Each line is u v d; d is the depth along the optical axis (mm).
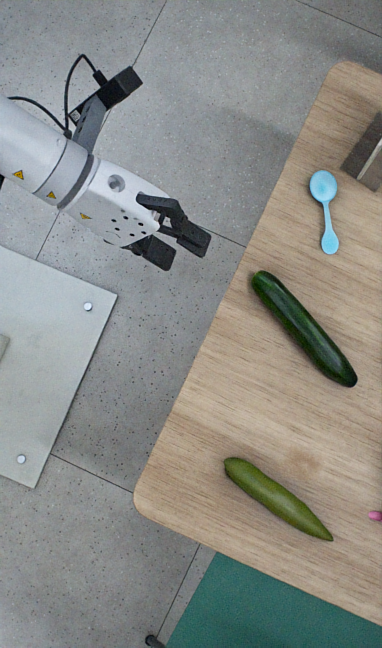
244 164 1950
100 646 1815
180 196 1942
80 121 1000
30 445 1860
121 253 1926
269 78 1977
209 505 1127
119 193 951
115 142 1960
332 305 1160
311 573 1114
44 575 1836
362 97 1198
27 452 1858
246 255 1170
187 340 1899
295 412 1142
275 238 1173
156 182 1946
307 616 1389
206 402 1145
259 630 1386
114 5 2004
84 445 1871
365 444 1136
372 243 1171
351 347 1152
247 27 1994
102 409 1881
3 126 897
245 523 1124
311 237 1172
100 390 1887
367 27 1992
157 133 1961
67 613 1825
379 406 1142
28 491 1859
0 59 1989
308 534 1102
